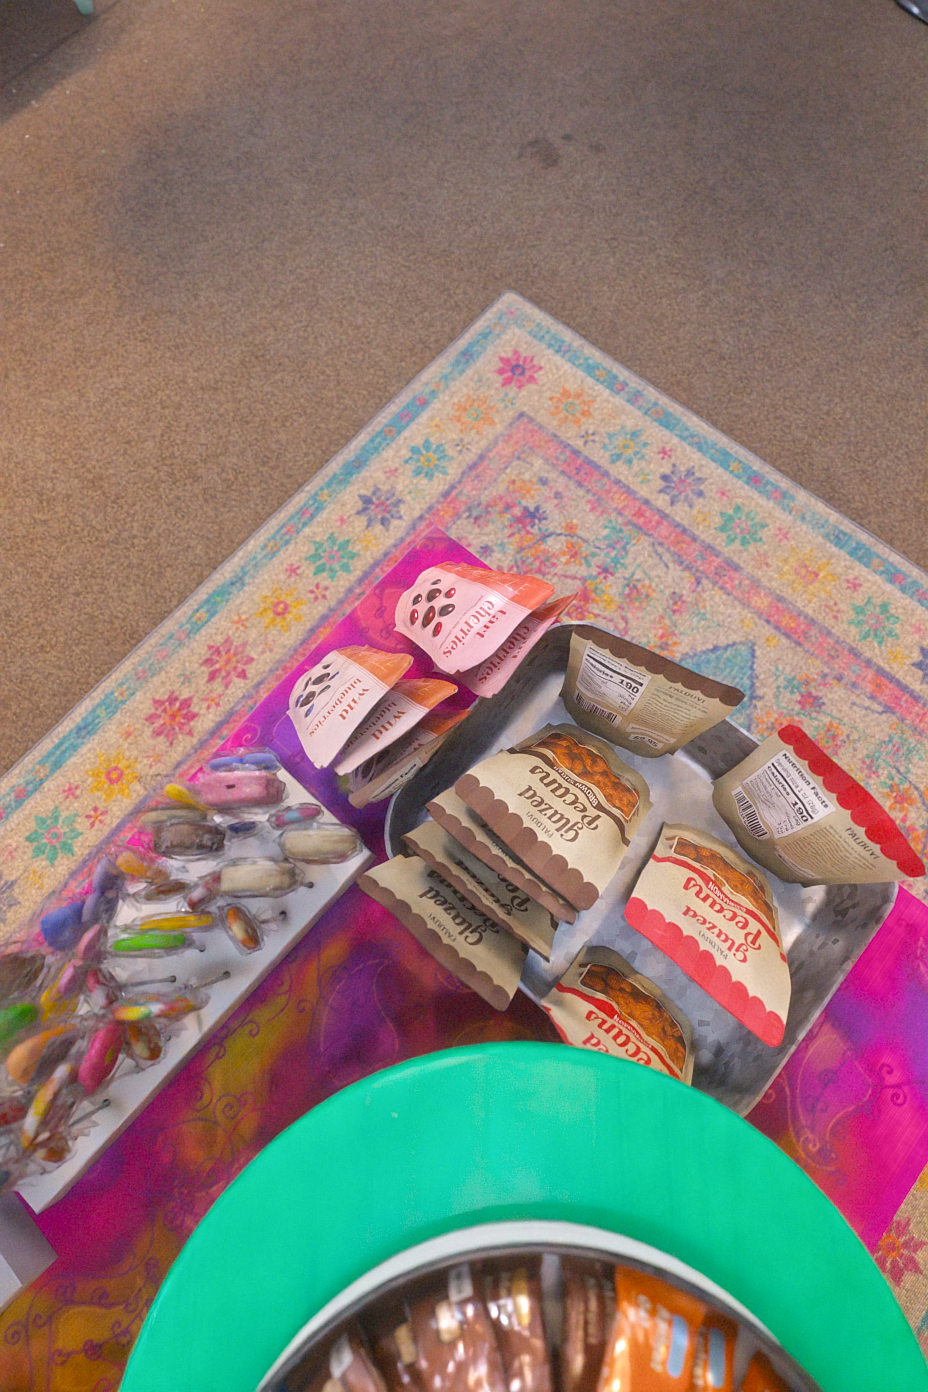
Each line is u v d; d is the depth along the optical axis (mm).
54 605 1349
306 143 1645
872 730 1264
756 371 1470
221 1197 487
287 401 1462
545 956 605
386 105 1673
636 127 1647
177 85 1696
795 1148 725
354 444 1427
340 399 1462
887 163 1611
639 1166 485
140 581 1360
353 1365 415
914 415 1439
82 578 1363
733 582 1341
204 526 1389
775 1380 447
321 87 1690
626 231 1568
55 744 1272
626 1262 421
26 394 1473
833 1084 740
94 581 1361
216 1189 721
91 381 1480
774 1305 463
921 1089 738
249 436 1441
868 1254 474
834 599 1330
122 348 1501
